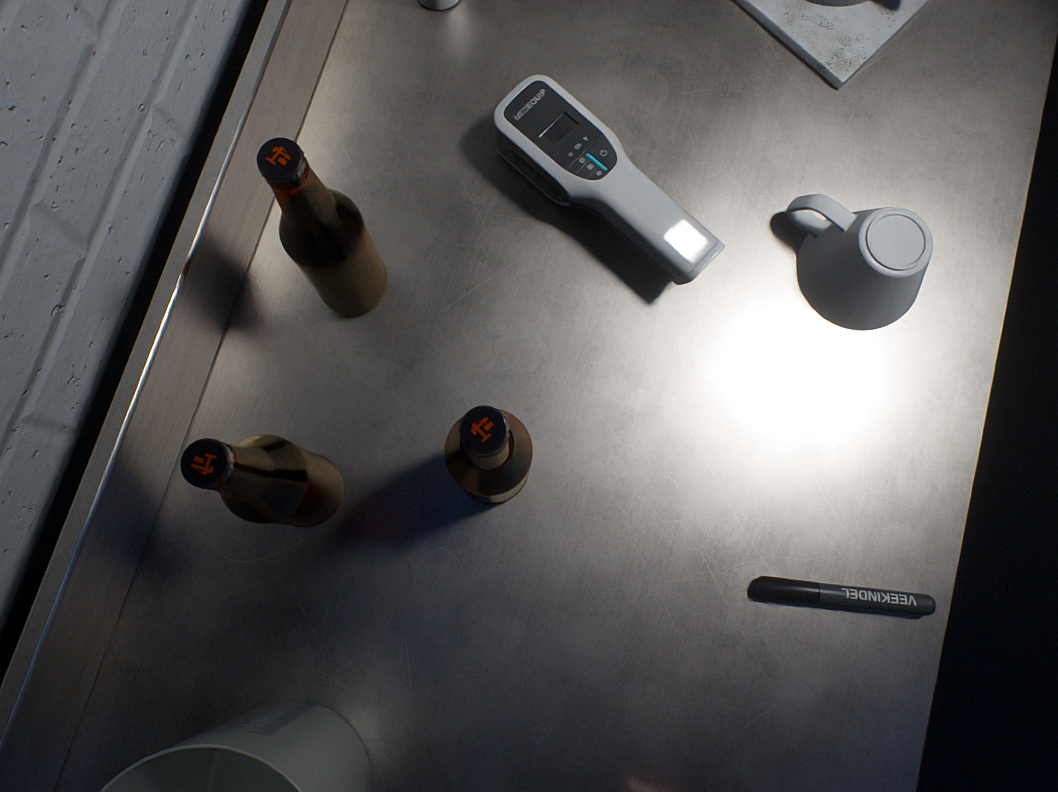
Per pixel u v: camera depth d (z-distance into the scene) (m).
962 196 0.705
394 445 0.661
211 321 0.646
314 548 0.645
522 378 0.672
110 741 0.618
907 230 0.624
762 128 0.715
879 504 0.656
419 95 0.718
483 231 0.695
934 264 0.694
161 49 0.608
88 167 0.563
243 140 0.612
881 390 0.673
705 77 0.724
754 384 0.673
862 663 0.633
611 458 0.661
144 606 0.636
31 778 0.570
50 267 0.554
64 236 0.559
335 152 0.707
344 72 0.721
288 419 0.664
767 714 0.626
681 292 0.687
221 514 0.650
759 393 0.672
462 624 0.636
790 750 0.621
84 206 0.571
